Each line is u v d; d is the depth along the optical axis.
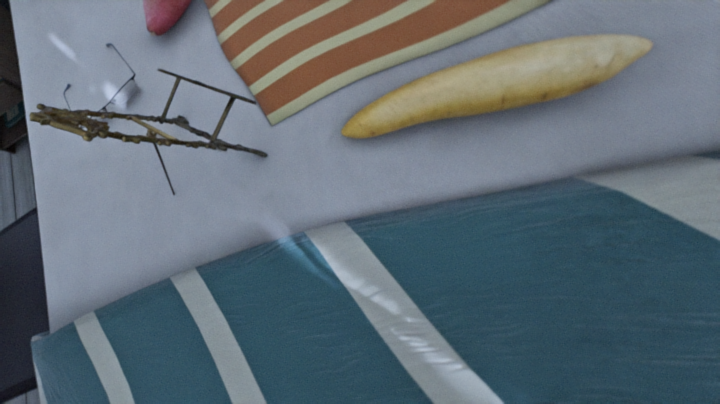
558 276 0.250
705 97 0.264
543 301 0.253
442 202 0.293
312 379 0.315
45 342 0.442
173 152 0.456
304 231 0.334
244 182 0.390
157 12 0.466
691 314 0.235
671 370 0.241
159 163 0.465
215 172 0.414
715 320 0.233
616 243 0.242
